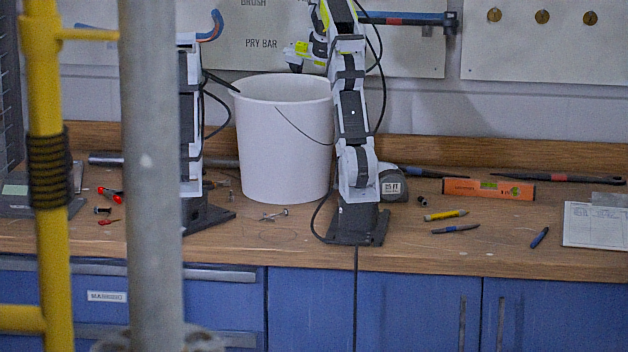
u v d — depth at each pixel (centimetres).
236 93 284.8
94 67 311.6
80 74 312.4
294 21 301.7
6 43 307.2
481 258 249.9
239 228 263.7
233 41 304.4
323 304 259.4
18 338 267.8
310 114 272.5
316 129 275.0
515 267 249.0
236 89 268.4
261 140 274.1
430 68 302.3
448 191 287.8
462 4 299.1
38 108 96.9
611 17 294.9
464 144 307.2
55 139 98.1
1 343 268.5
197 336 110.1
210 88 310.6
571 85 302.6
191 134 259.6
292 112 270.7
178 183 101.1
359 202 259.6
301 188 278.2
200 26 304.0
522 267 248.9
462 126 308.0
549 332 256.9
